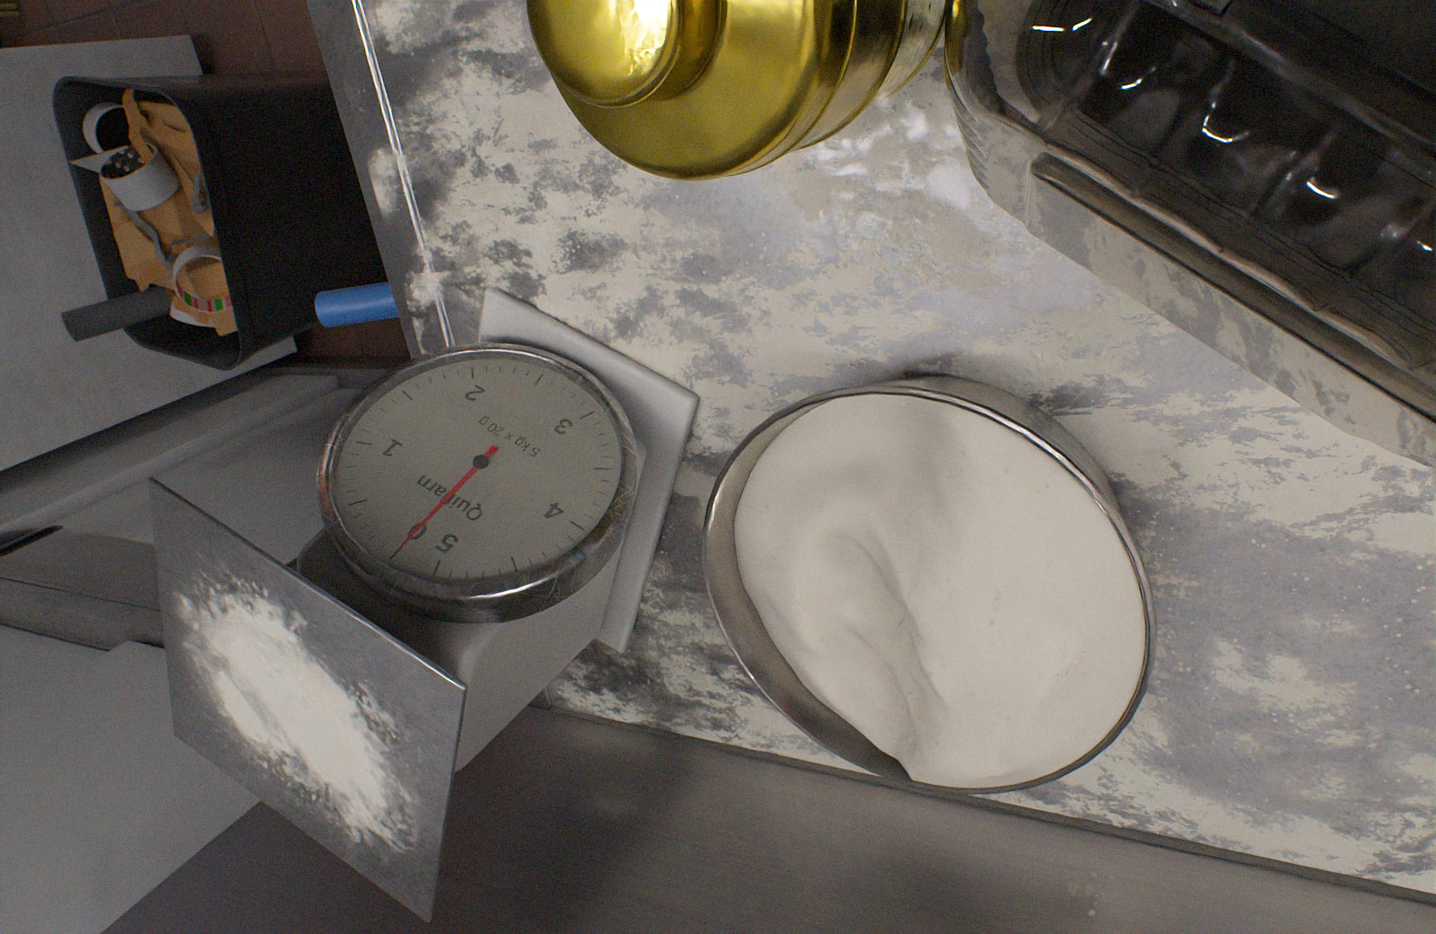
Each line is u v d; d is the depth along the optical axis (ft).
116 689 3.011
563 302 1.845
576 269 1.801
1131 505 1.517
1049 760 1.460
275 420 5.746
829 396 1.402
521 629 1.695
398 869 1.600
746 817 1.966
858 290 1.567
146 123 4.243
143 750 2.685
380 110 1.848
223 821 2.357
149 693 2.959
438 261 1.944
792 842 1.886
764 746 2.116
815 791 2.004
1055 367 1.477
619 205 1.700
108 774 2.606
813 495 1.547
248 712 1.599
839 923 1.698
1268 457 1.395
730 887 1.807
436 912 1.856
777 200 1.565
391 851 1.584
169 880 2.045
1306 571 1.439
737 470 1.569
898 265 1.521
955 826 1.861
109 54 5.315
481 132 1.766
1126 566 1.306
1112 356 1.432
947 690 1.423
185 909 1.961
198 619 1.545
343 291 2.430
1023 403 1.478
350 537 1.557
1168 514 1.497
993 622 1.340
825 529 1.551
